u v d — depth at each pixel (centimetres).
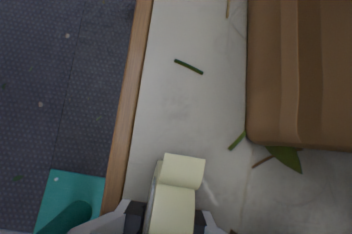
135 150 12.0
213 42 13.5
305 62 8.1
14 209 89.6
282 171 13.0
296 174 13.1
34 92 96.4
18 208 89.9
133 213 7.9
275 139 9.8
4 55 96.6
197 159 6.9
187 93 12.8
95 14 104.8
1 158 91.3
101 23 104.6
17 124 93.8
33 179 92.0
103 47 103.3
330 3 7.1
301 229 12.8
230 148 12.5
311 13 8.0
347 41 6.4
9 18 98.9
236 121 13.0
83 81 100.0
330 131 6.6
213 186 12.3
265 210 12.6
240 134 13.0
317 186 13.2
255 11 12.6
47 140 94.7
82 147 96.3
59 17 102.2
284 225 12.6
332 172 13.5
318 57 7.5
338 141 6.5
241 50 13.7
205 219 8.3
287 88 9.2
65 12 102.8
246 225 12.3
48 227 65.5
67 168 94.4
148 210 10.1
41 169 92.9
